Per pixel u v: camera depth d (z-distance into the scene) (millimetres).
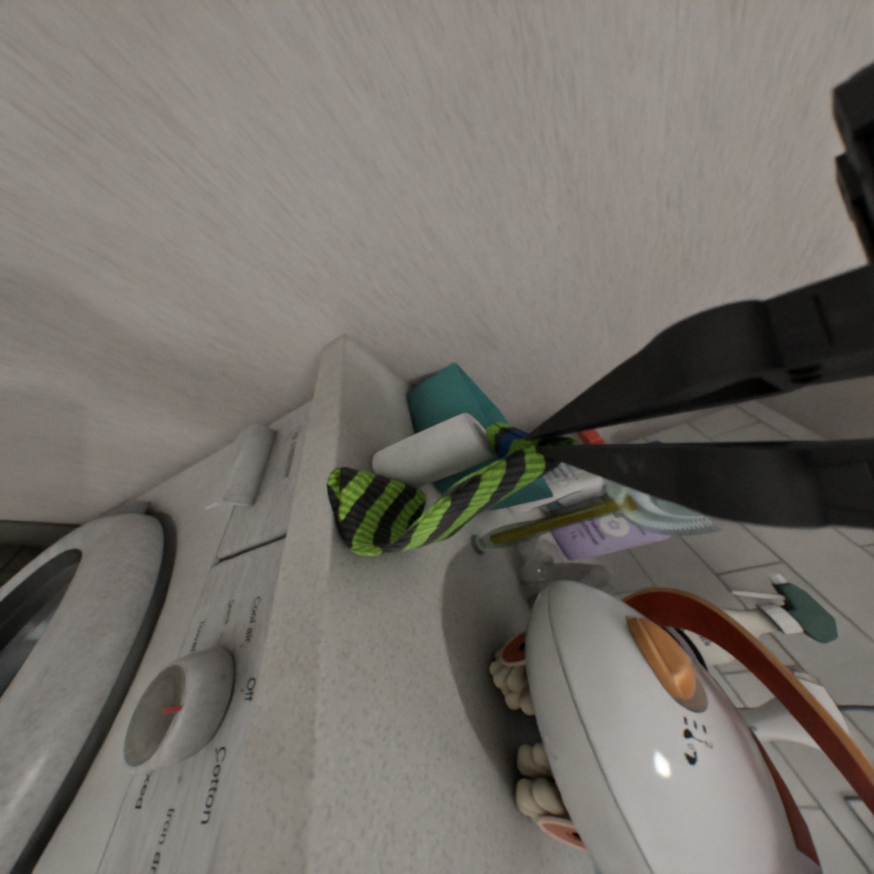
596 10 155
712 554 508
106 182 175
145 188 180
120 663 195
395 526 152
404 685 109
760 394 79
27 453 357
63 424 328
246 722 128
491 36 156
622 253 277
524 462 109
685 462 63
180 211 193
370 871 71
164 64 145
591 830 84
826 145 231
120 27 134
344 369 237
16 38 132
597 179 221
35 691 170
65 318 235
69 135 158
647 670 102
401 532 152
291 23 142
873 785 81
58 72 141
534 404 477
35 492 428
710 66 181
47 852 144
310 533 131
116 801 142
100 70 143
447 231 233
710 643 365
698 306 356
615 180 224
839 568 430
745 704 402
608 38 164
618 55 170
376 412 237
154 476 450
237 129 167
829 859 317
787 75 191
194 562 243
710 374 55
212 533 257
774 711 256
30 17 128
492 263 262
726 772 87
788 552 465
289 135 173
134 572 239
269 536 206
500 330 330
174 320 253
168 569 276
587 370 425
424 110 174
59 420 322
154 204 187
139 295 231
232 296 245
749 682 411
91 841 136
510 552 291
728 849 76
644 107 192
